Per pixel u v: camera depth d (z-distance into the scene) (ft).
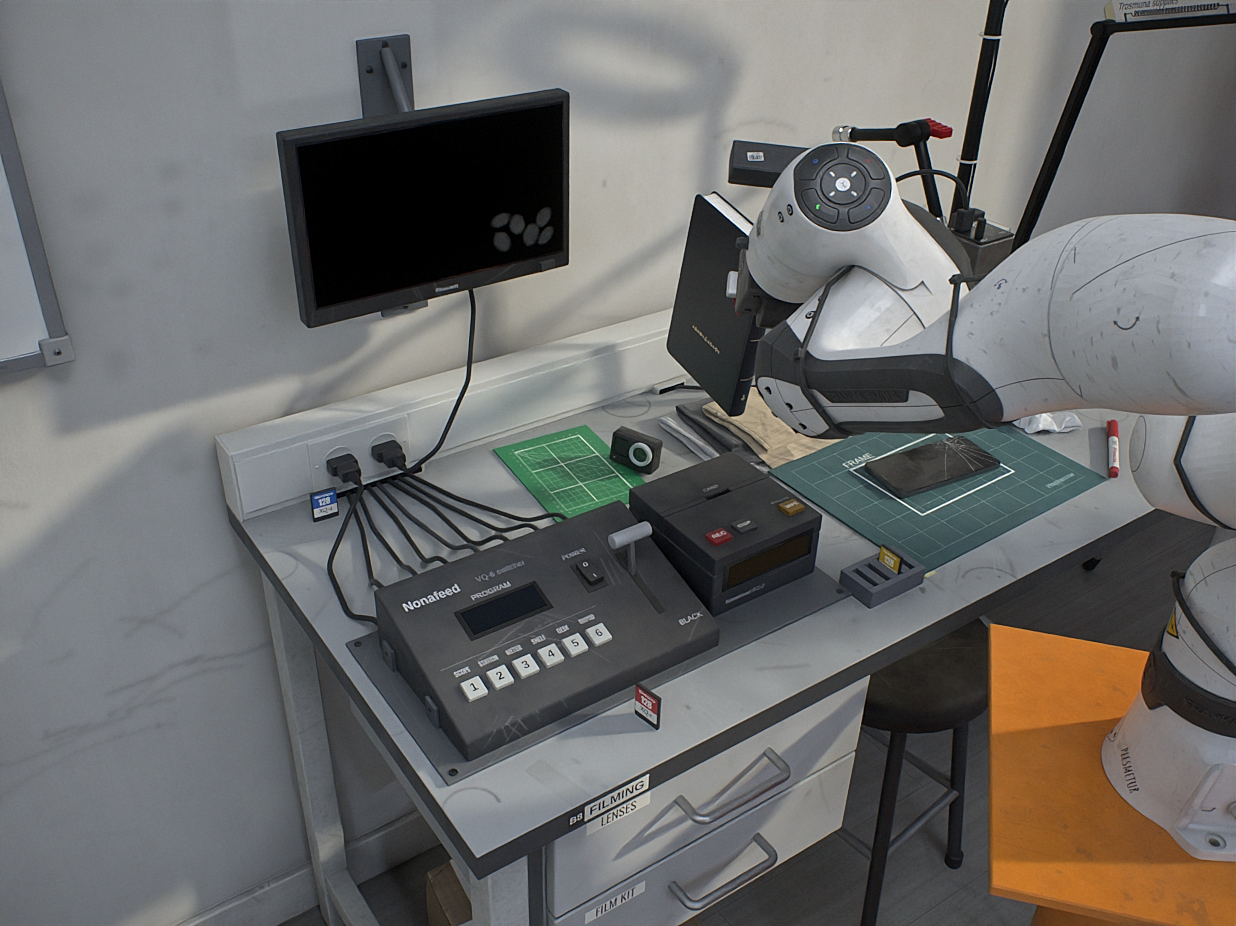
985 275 2.407
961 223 4.176
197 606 4.686
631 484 4.625
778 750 3.859
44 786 4.665
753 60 5.023
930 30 5.553
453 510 4.442
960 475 4.689
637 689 3.516
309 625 3.919
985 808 6.510
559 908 3.541
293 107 3.975
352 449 4.468
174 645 4.709
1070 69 6.298
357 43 3.978
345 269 3.926
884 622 3.975
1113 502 4.625
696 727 3.541
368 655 3.749
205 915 5.469
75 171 3.673
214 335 4.193
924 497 4.602
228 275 4.119
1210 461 2.714
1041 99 6.275
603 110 4.701
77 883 4.987
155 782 4.976
